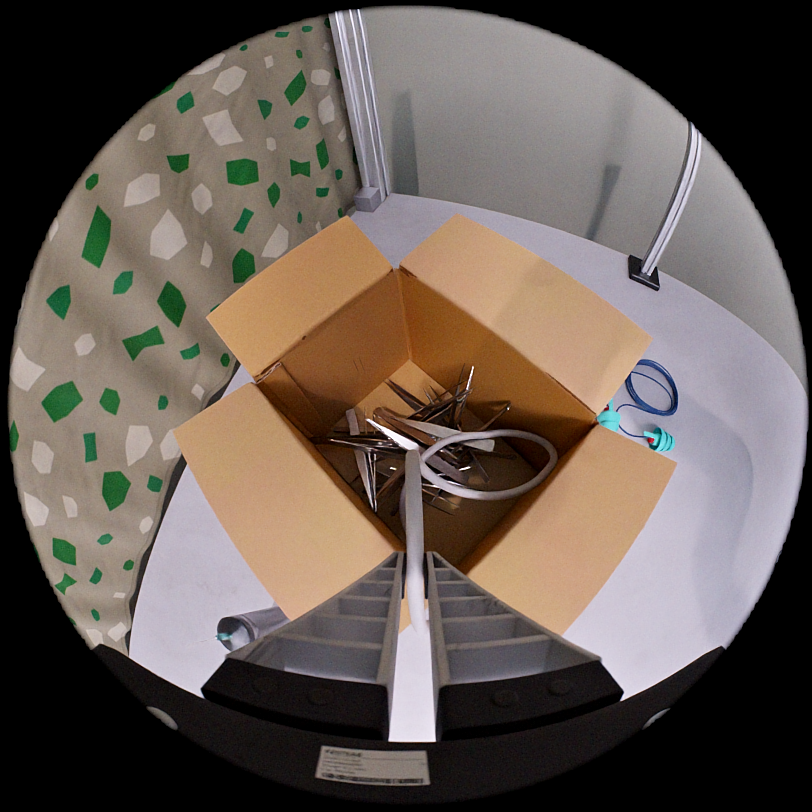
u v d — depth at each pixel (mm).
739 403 361
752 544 267
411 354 410
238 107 241
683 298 450
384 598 86
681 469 339
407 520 130
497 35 326
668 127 336
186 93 162
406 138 698
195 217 290
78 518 224
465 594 97
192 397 398
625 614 280
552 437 282
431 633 76
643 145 436
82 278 187
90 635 193
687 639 240
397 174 820
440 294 263
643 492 167
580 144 530
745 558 262
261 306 252
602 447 197
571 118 478
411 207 571
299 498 197
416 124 648
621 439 194
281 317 255
